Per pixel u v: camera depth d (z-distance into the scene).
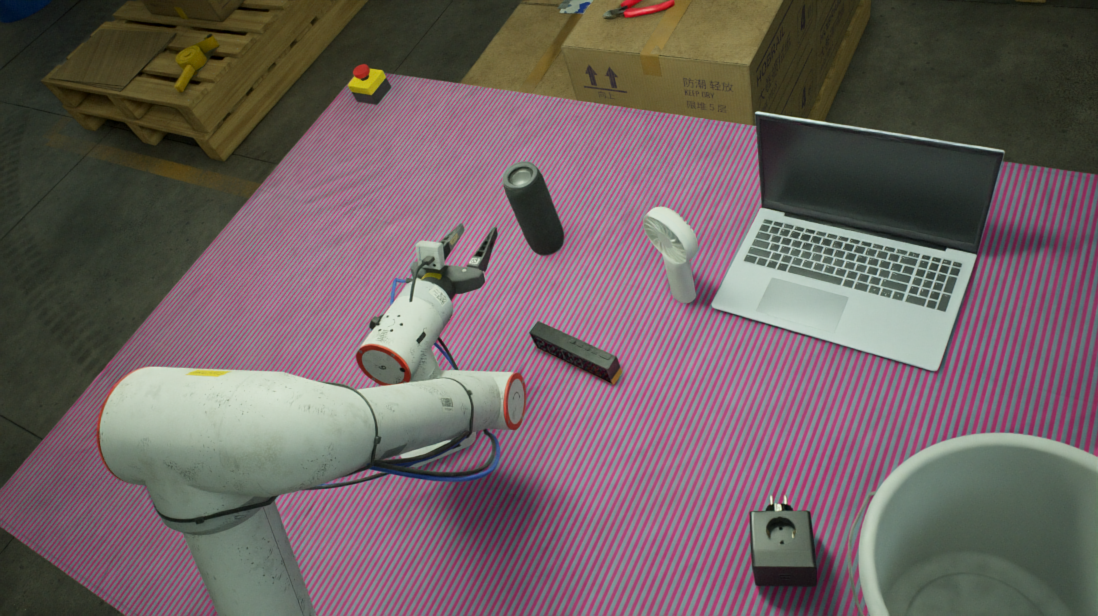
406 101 1.919
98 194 3.348
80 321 2.888
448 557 1.199
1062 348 1.142
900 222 1.286
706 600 1.066
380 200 1.728
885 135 1.159
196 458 0.695
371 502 1.290
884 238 1.317
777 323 1.275
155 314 1.701
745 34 1.809
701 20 1.881
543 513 1.201
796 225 1.381
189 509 0.735
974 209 1.188
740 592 1.061
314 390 0.718
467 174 1.703
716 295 1.338
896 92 2.502
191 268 1.760
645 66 1.888
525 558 1.167
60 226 3.282
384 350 1.009
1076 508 0.835
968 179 1.149
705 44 1.826
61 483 1.489
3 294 3.108
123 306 2.875
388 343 1.013
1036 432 1.083
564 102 1.760
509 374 1.072
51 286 3.057
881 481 1.098
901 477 0.822
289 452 0.686
